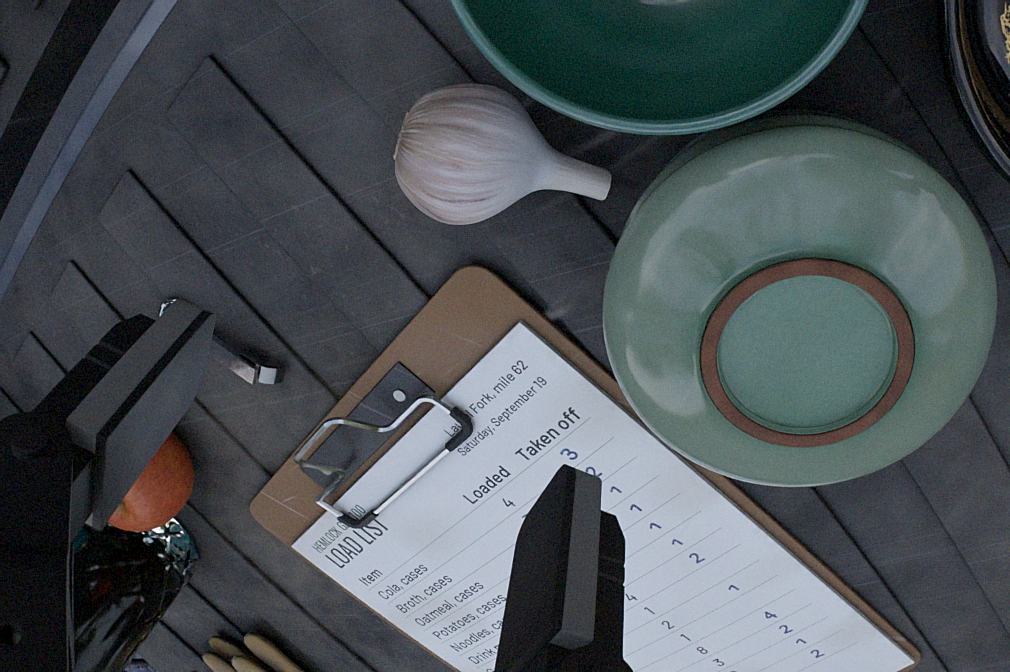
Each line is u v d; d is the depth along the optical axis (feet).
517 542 0.451
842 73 0.773
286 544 1.384
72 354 1.353
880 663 1.119
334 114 0.969
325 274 1.077
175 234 1.123
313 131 0.989
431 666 1.465
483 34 0.631
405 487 1.188
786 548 1.066
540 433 1.078
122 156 1.097
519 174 0.801
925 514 1.000
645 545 1.125
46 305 1.313
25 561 0.224
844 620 1.094
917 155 0.659
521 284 1.011
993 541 0.975
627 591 1.182
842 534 1.042
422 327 1.060
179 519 1.474
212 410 1.299
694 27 0.732
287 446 1.284
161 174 1.092
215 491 1.407
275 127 0.997
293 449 1.283
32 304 1.325
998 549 0.978
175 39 0.977
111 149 1.097
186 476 1.281
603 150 0.896
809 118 0.675
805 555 1.065
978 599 1.043
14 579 0.216
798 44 0.629
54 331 1.340
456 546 1.237
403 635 1.437
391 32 0.884
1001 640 1.069
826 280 0.638
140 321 0.386
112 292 1.239
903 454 0.726
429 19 0.876
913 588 1.067
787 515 1.053
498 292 1.001
